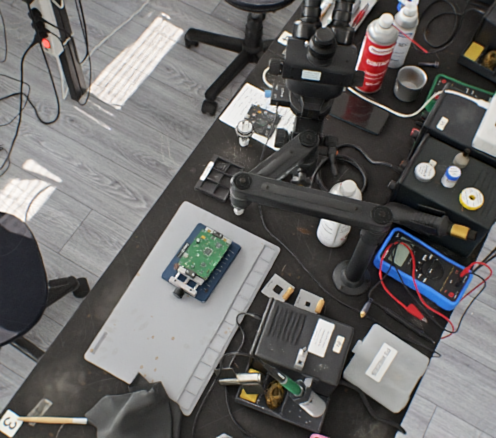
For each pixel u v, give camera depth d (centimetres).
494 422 203.9
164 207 148.9
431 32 174.3
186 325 136.7
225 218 148.2
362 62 157.5
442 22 176.0
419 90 160.8
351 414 130.3
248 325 137.5
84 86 250.0
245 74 259.5
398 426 128.7
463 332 216.2
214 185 151.5
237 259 143.6
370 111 161.4
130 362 133.0
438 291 138.0
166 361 133.3
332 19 128.8
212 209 149.1
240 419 129.1
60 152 241.0
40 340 210.3
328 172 154.4
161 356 133.7
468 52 168.4
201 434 127.6
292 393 120.9
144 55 261.9
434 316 139.8
